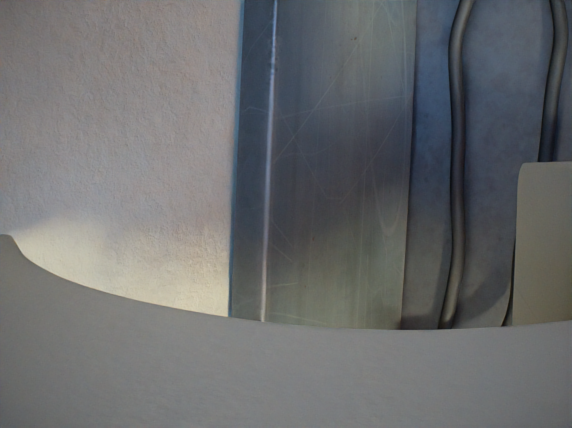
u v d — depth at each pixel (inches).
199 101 11.64
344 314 13.17
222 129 12.02
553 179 3.96
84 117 10.25
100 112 10.42
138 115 10.88
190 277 11.82
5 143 9.44
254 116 11.73
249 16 11.74
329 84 12.39
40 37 9.64
